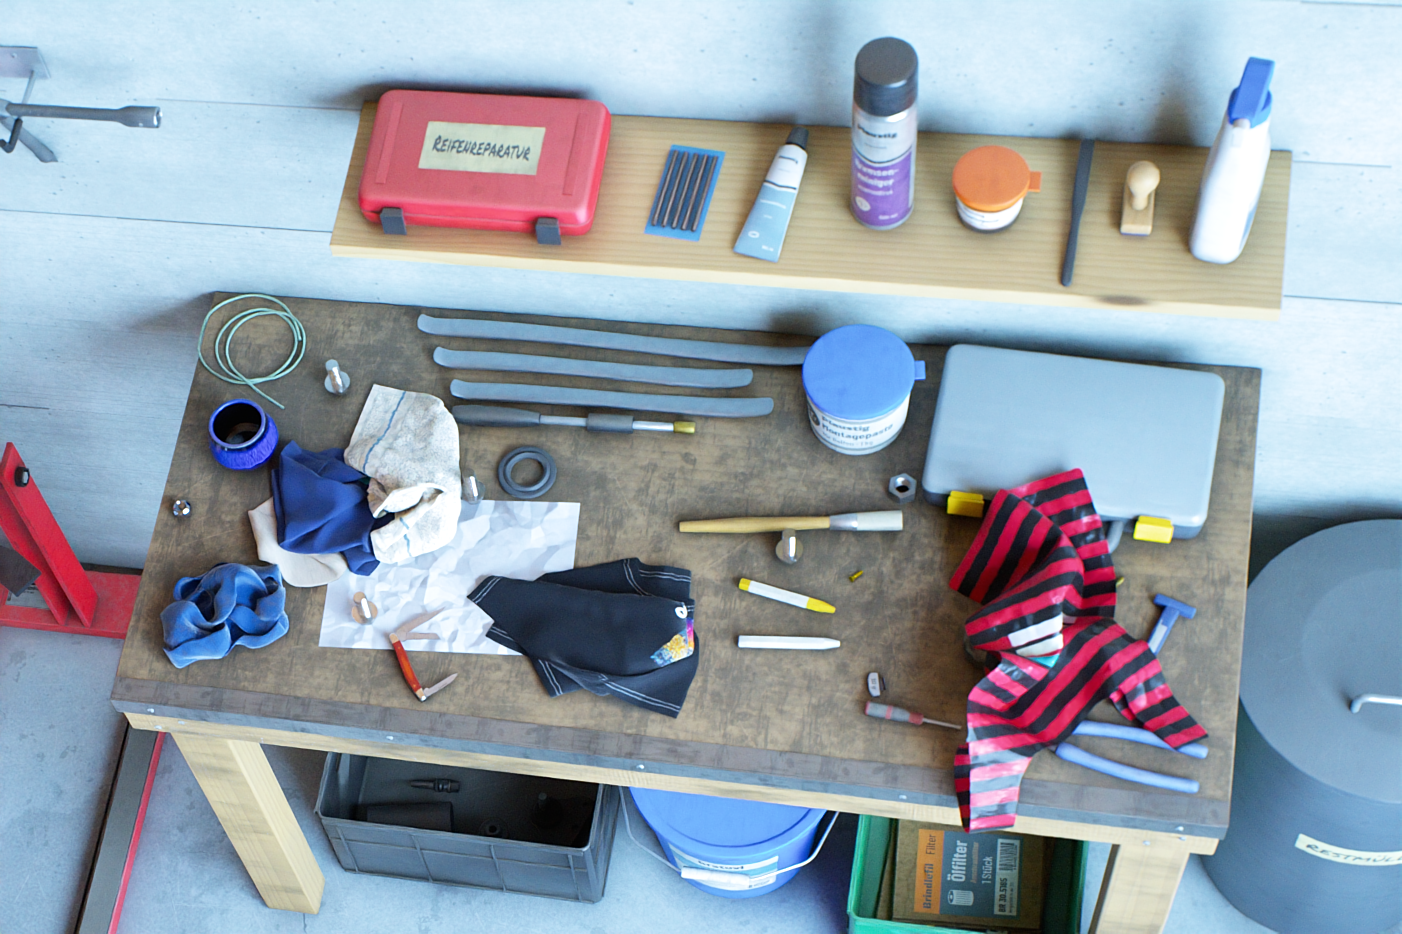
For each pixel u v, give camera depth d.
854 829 3.806
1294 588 3.212
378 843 3.769
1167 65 2.609
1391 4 2.468
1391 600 3.174
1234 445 3.022
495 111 2.829
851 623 3.014
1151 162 2.713
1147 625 2.947
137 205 3.226
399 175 2.816
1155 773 2.859
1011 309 3.053
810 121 2.806
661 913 3.805
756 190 2.786
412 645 3.104
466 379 3.247
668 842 3.646
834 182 2.772
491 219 2.798
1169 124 2.691
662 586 3.064
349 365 3.286
